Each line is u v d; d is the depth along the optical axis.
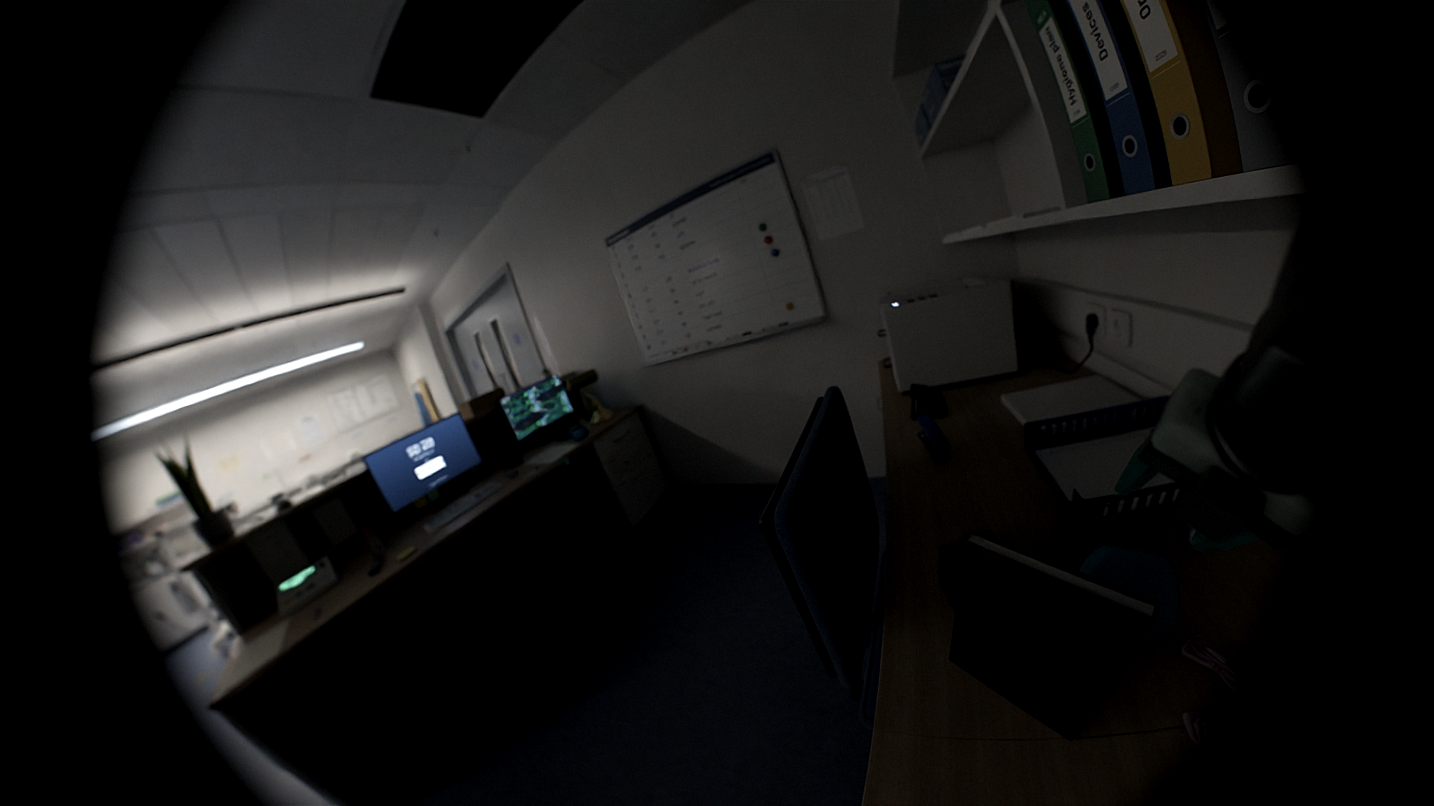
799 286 1.459
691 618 1.231
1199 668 0.106
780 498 0.378
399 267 2.205
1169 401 0.106
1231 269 0.213
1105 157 0.236
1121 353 0.536
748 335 1.567
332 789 0.350
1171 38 0.090
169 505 1.258
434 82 0.872
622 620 1.299
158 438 1.323
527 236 2.109
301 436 2.966
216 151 0.450
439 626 1.277
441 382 3.514
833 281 1.399
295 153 0.724
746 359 1.715
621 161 1.613
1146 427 0.396
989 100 0.588
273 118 0.538
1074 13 0.168
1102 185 0.253
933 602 0.355
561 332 2.264
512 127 1.400
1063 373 0.713
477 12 0.686
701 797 0.555
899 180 1.136
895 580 0.416
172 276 0.618
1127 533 0.275
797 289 1.467
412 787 0.528
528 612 1.446
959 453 0.628
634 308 1.891
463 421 1.536
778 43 1.098
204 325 1.035
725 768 0.625
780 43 1.095
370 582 0.750
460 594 1.439
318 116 0.669
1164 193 0.162
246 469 2.235
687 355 1.862
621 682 0.980
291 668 0.616
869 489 0.694
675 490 2.300
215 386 1.688
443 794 0.530
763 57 1.147
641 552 1.777
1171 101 0.119
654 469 2.160
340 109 0.711
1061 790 0.108
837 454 0.527
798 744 0.647
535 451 1.824
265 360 2.036
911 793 0.165
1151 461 0.112
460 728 0.788
